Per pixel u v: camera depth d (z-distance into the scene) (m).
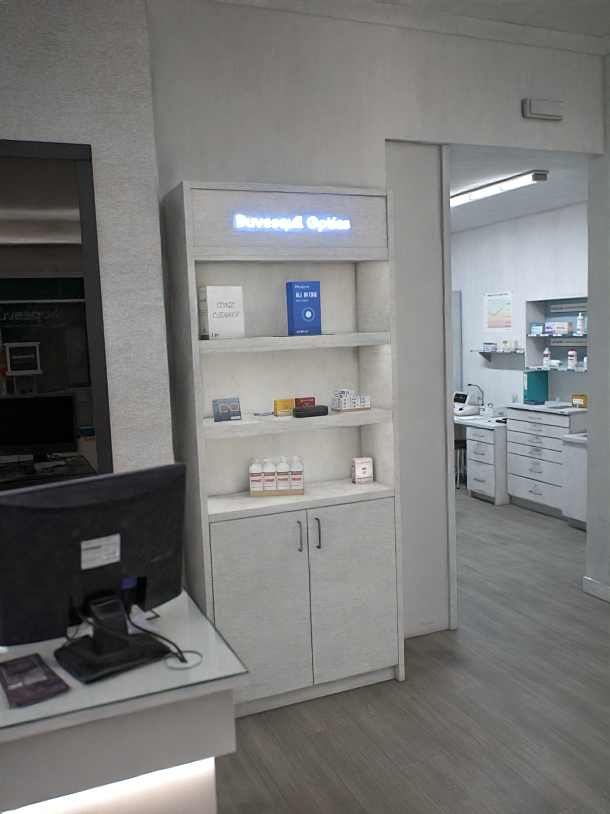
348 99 3.548
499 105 3.887
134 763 1.494
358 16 3.518
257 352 3.457
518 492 6.677
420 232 3.819
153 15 3.161
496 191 5.267
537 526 6.072
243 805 2.652
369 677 3.506
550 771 2.781
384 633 3.471
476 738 3.020
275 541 3.209
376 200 3.269
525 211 6.704
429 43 3.693
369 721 3.182
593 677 3.493
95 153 2.835
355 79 3.553
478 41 3.802
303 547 3.265
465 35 3.761
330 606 3.344
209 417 3.384
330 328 3.593
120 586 1.682
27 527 1.484
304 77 3.451
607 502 4.370
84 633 1.760
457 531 6.018
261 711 3.299
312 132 3.491
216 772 2.857
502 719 3.157
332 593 3.342
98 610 1.611
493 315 7.518
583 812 2.544
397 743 3.007
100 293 2.872
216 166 3.325
